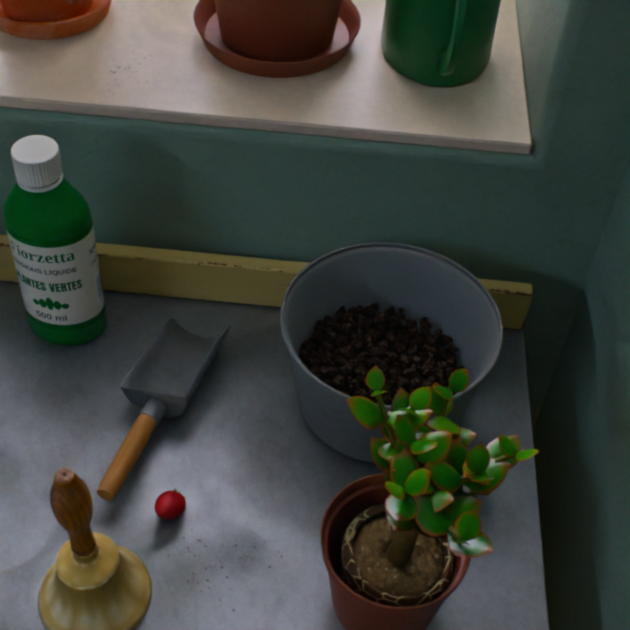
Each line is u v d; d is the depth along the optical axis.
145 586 0.721
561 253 0.891
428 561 0.681
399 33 0.846
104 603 0.688
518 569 0.755
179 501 0.757
